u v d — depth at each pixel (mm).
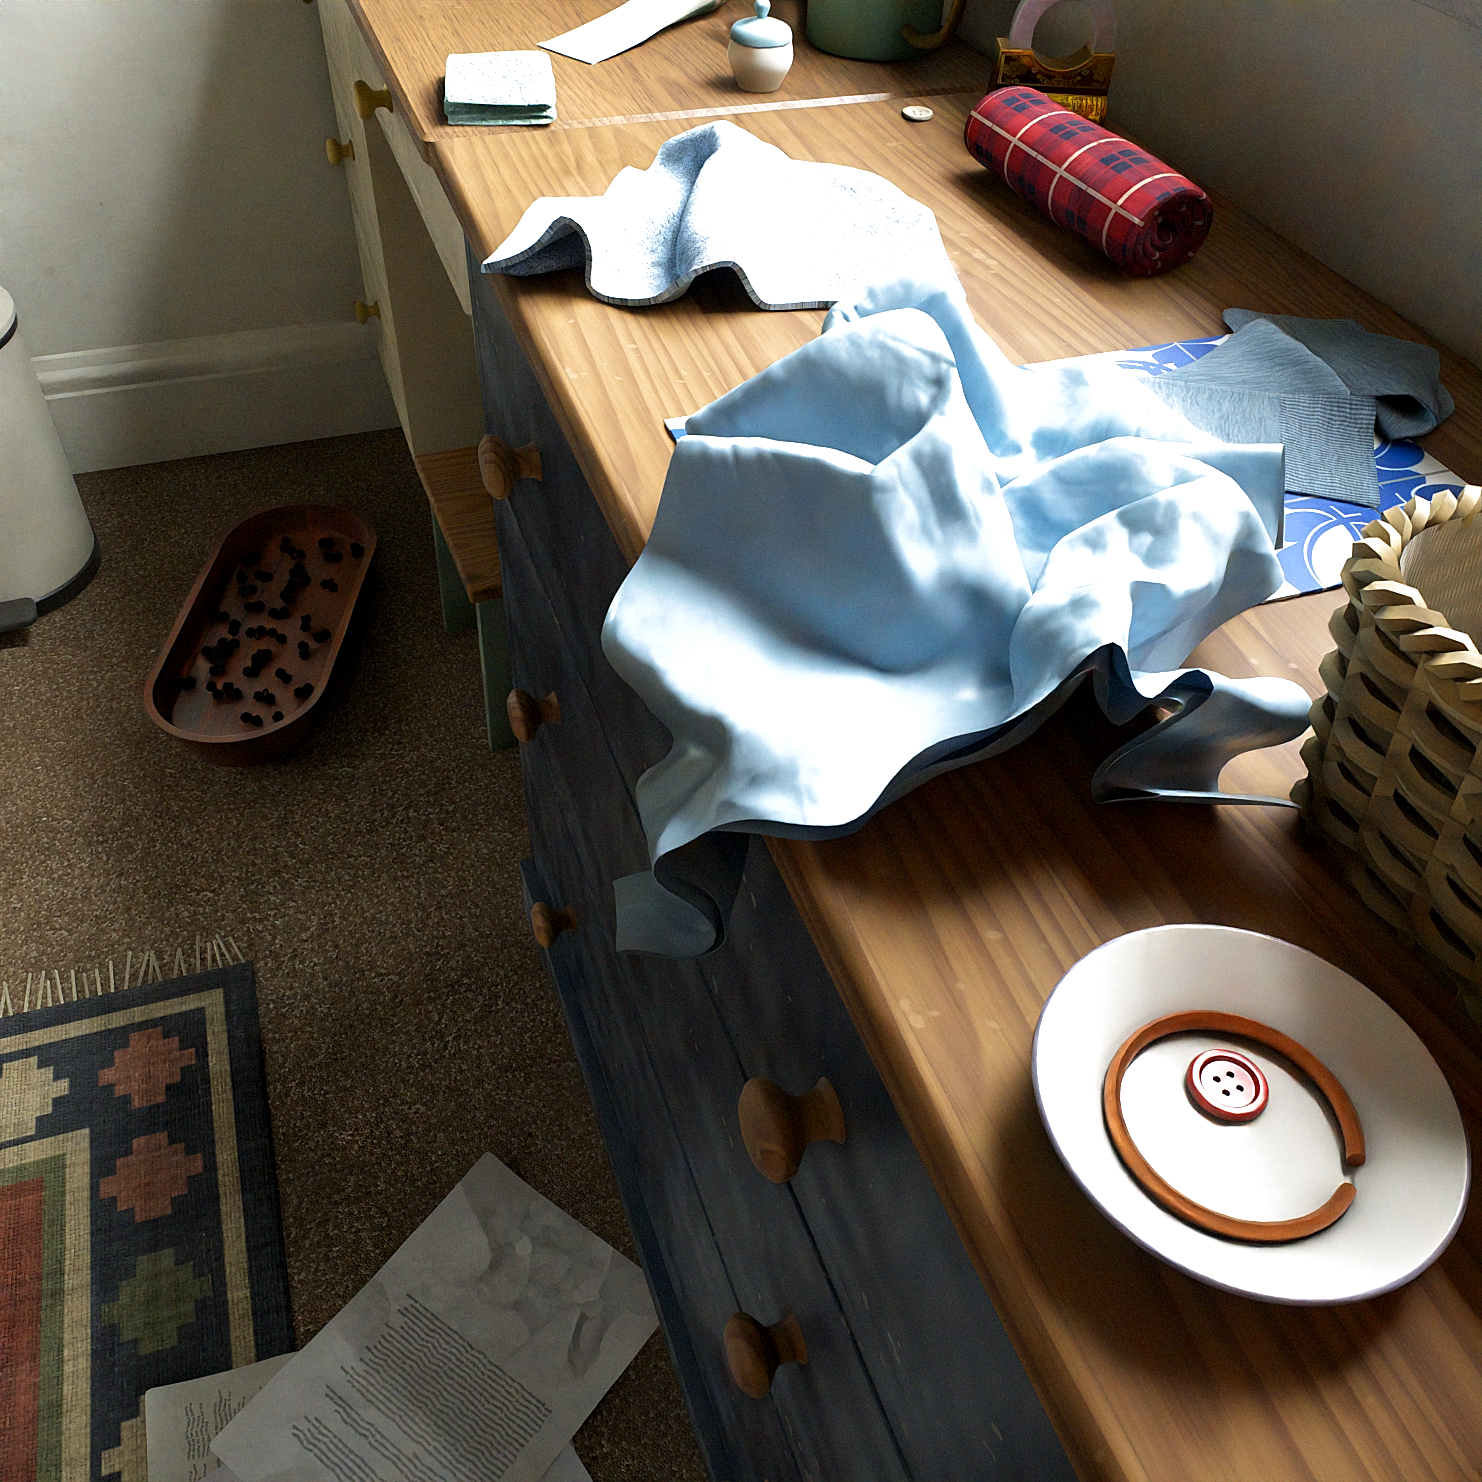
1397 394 618
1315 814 425
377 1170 1162
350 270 1872
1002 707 472
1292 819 448
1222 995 378
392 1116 1200
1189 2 861
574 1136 1193
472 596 1367
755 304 703
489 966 1322
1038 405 610
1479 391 665
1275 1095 362
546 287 708
